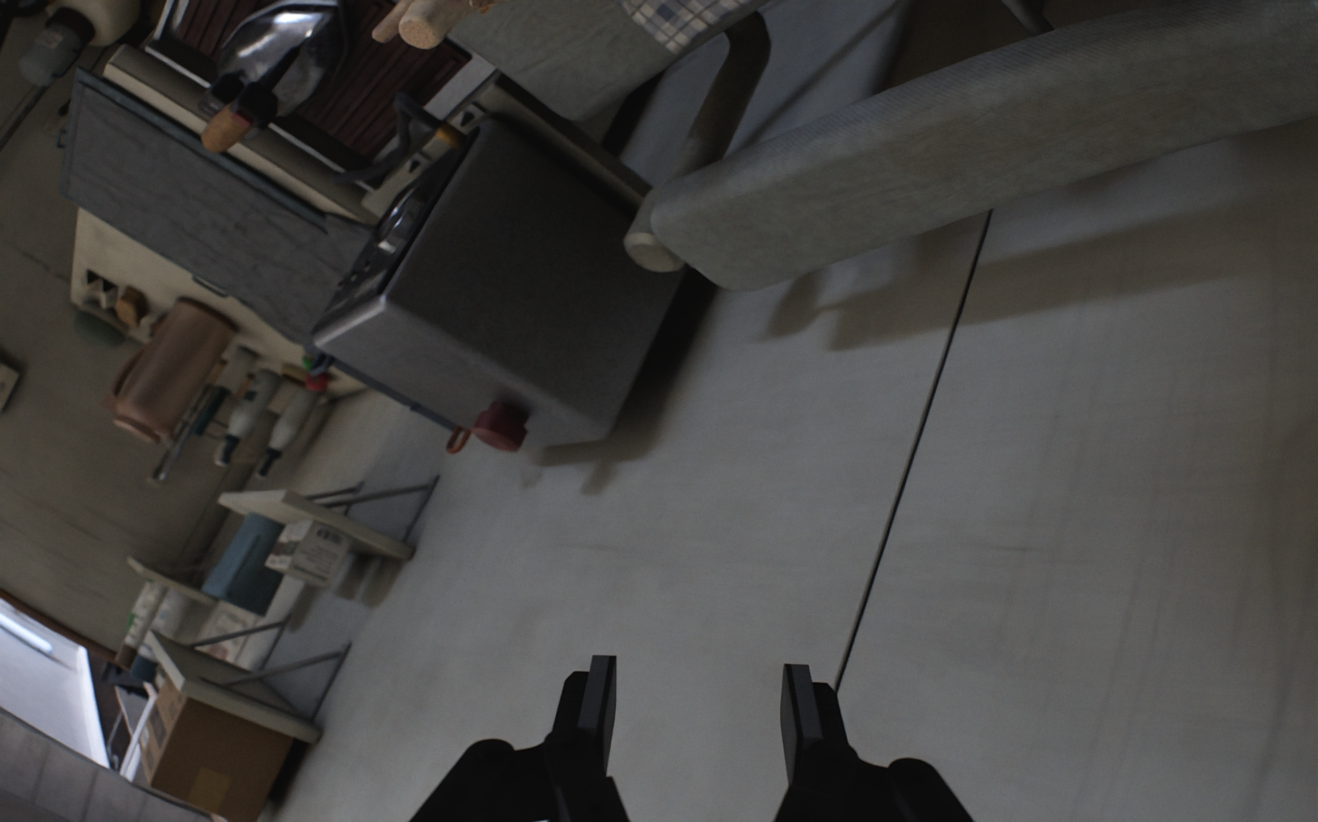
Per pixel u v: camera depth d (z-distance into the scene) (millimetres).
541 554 924
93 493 2341
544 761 219
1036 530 490
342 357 915
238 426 2115
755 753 560
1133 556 436
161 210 1375
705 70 1354
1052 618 454
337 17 762
